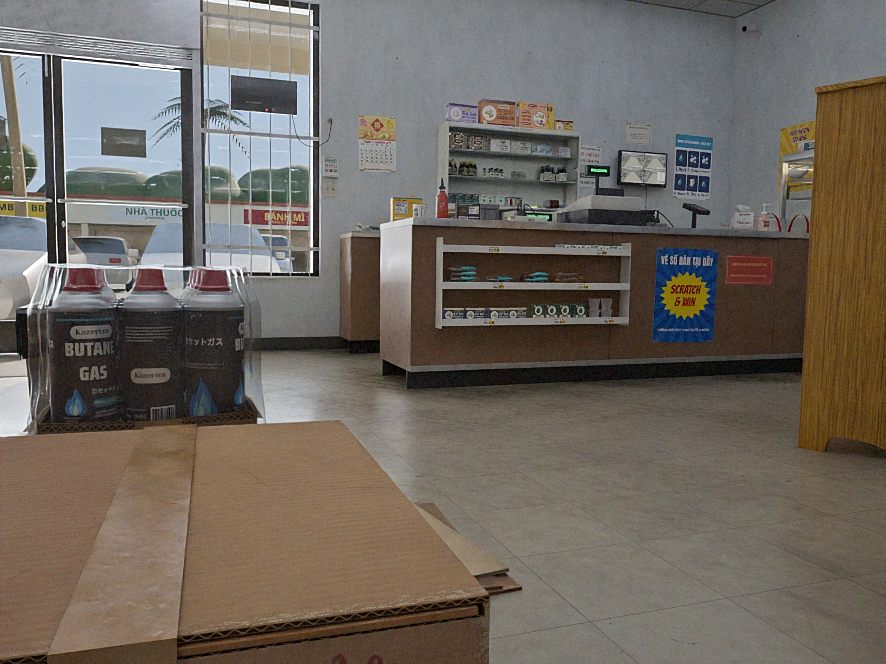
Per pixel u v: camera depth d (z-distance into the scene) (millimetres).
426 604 333
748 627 1281
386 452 2475
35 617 314
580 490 2073
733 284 4396
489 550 1618
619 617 1311
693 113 6631
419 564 376
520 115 5908
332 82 5511
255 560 378
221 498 479
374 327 5362
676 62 6526
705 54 6624
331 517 445
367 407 3279
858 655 1191
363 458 585
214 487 503
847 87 2427
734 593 1416
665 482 2164
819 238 2536
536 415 3149
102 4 4727
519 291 3916
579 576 1486
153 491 488
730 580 1476
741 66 6649
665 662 1161
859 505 1971
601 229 4030
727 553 1619
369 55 5590
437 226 3730
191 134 5260
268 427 694
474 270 3818
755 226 4855
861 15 5471
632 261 4142
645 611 1336
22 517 438
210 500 474
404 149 5742
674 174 6613
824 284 2531
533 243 3922
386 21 5613
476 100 5913
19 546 392
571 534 1724
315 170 5580
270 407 3248
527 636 1238
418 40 5710
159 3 4840
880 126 2383
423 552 392
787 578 1490
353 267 5273
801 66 6007
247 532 418
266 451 603
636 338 4193
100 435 652
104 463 560
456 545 1582
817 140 2527
